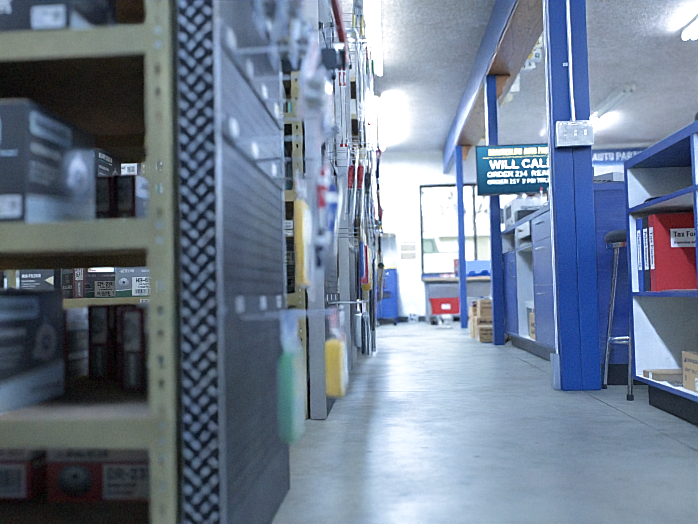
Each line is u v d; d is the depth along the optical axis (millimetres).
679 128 9163
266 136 1398
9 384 1064
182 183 978
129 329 1252
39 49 1009
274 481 1375
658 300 2566
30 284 4104
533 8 4307
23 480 1279
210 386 961
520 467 1714
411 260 10224
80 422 978
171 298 974
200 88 982
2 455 1284
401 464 1771
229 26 1091
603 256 3141
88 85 1244
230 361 1039
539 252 4166
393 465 1763
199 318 967
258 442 1234
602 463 1734
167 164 984
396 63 6302
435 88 7105
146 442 969
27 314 1120
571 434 2087
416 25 5415
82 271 2799
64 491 1263
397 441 2046
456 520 1328
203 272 969
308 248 1462
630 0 5036
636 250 2580
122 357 1253
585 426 2203
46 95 1299
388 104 7667
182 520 956
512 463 1755
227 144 1057
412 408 2620
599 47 6006
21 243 997
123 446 971
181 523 989
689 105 8006
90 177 1233
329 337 2662
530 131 9137
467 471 1687
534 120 8547
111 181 1475
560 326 2998
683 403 2273
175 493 965
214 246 970
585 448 1901
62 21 1021
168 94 988
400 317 10195
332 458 1853
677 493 1469
